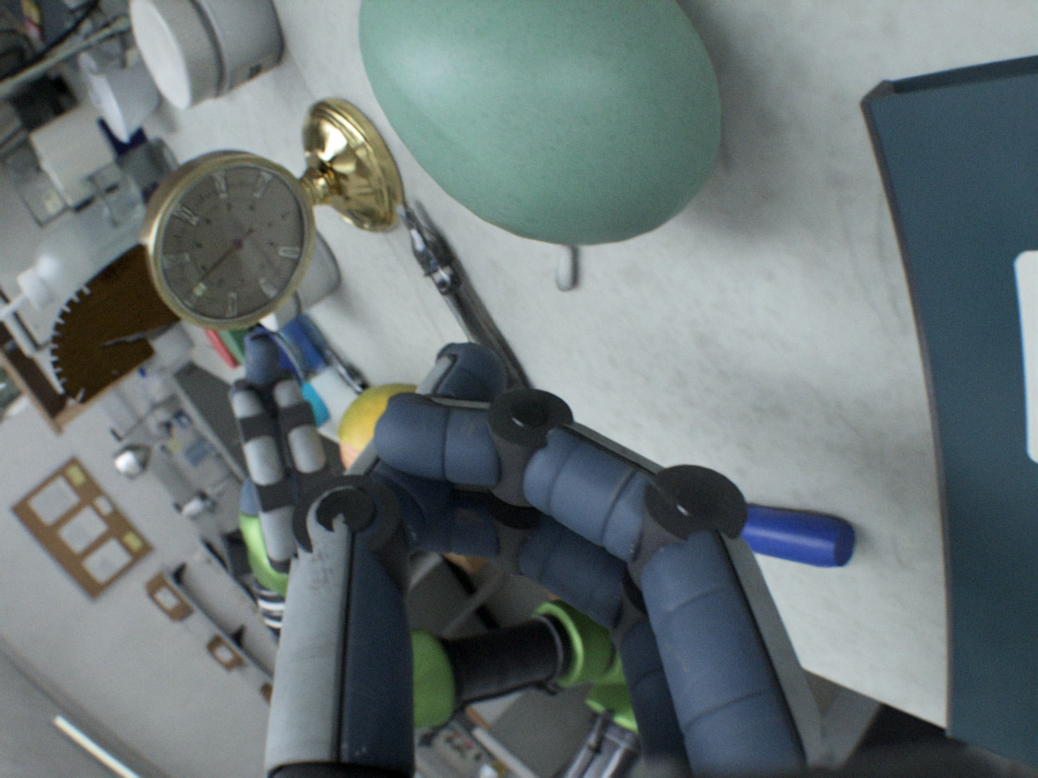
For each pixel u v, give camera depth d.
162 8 0.197
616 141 0.097
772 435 0.181
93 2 0.279
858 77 0.100
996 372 0.100
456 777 6.210
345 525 0.106
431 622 4.852
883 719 0.663
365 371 0.432
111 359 0.215
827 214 0.124
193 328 1.025
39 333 0.884
